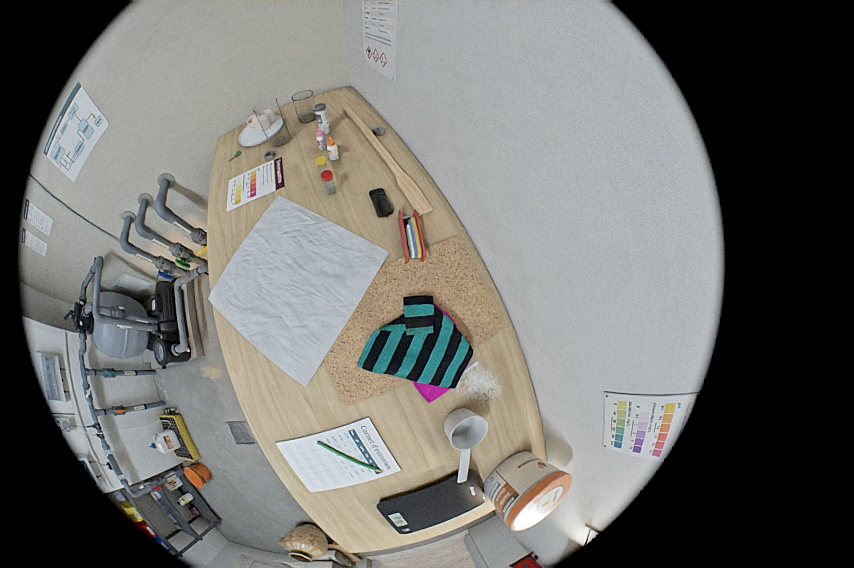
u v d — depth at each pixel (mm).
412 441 279
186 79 295
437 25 167
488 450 256
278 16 266
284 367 329
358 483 242
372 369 314
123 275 757
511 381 306
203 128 512
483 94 201
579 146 114
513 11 61
